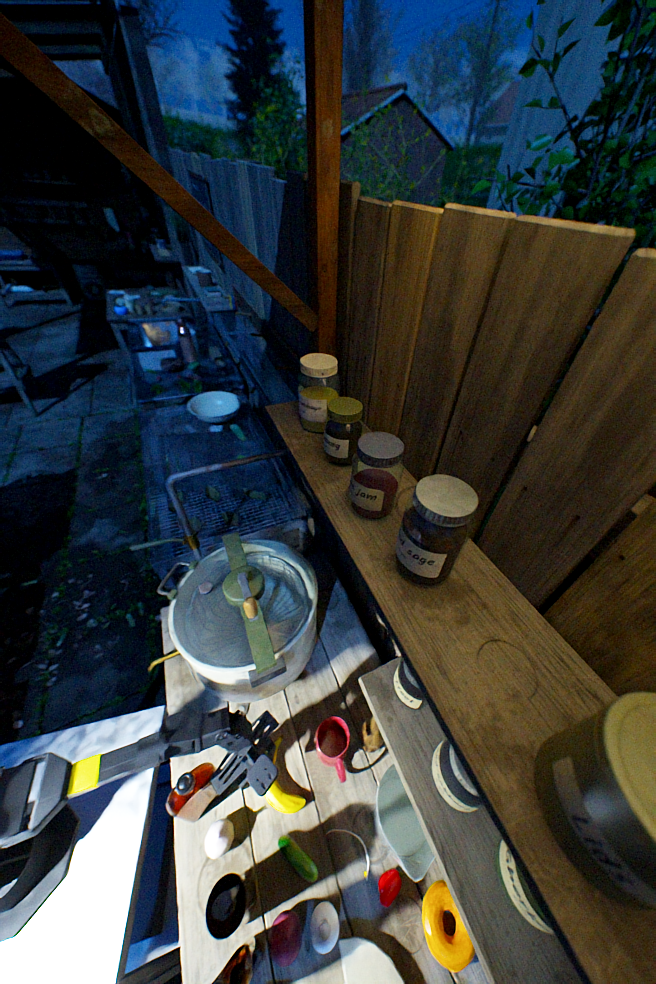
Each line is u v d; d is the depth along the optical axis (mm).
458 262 458
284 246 1004
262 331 1388
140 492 2668
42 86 464
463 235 441
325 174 627
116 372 4065
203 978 680
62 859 805
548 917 297
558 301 359
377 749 898
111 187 5329
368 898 752
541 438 413
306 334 1031
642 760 257
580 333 356
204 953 699
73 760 930
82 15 2849
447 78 45009
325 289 745
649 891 254
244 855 786
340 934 719
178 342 3040
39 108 4693
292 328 1131
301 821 824
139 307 3177
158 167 543
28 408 3271
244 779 753
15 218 5123
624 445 338
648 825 232
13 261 5049
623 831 249
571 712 389
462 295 464
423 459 642
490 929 476
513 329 410
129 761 644
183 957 695
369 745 872
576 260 336
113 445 3074
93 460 2914
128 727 980
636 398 320
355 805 847
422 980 689
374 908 743
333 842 804
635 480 338
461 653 427
